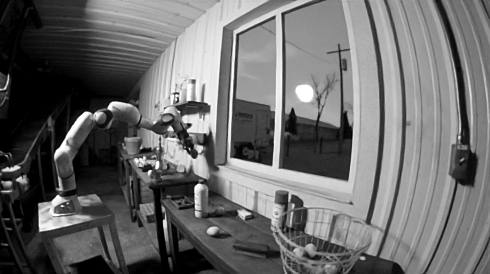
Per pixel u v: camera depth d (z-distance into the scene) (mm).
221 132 1290
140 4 1214
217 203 1066
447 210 308
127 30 1630
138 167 1508
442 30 284
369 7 497
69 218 647
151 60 2684
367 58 530
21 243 518
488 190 190
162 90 2299
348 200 597
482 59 184
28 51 1241
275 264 525
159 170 1205
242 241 612
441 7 261
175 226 930
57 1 741
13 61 608
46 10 761
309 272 469
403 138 463
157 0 1204
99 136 5789
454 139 310
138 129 3601
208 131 1374
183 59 1777
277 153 983
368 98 545
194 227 756
